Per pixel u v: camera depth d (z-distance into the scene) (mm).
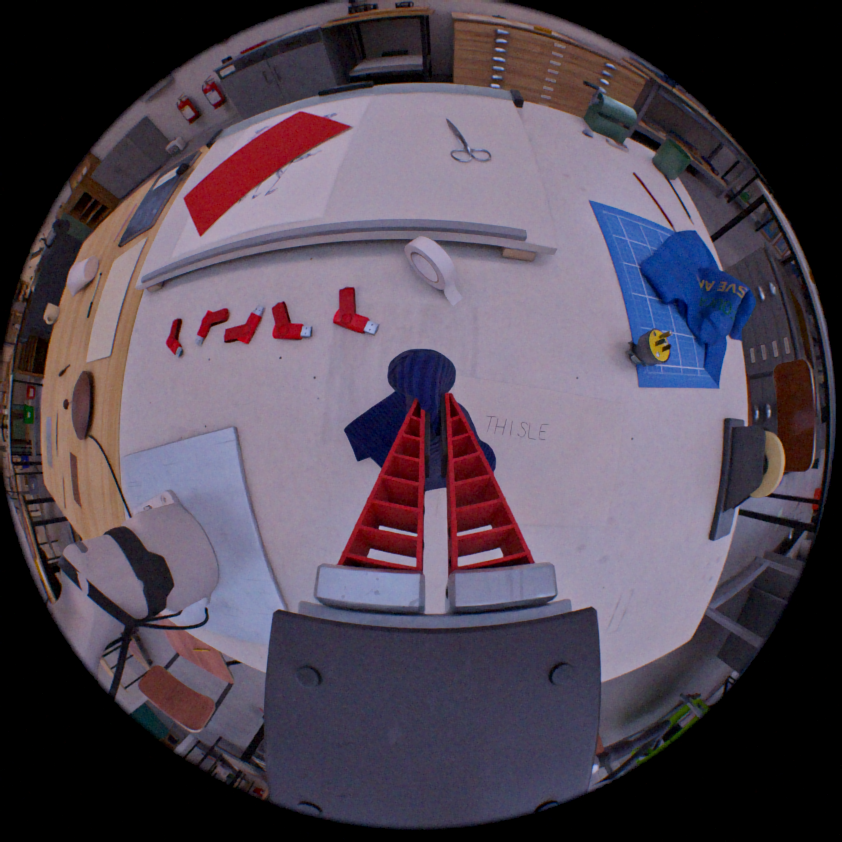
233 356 321
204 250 292
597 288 302
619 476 287
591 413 293
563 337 301
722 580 857
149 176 1398
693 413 283
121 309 352
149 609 156
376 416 291
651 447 286
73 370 365
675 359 287
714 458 275
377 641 51
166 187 359
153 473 310
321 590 65
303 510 304
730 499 239
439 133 286
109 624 85
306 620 53
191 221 301
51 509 1251
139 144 785
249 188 292
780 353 436
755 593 659
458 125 286
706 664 729
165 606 187
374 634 52
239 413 315
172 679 414
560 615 52
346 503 302
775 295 388
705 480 274
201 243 294
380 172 283
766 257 365
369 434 292
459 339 306
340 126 291
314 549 301
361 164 286
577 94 769
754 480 189
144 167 1173
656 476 283
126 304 351
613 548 281
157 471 309
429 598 290
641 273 297
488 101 291
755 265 475
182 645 591
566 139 322
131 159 896
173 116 839
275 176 294
